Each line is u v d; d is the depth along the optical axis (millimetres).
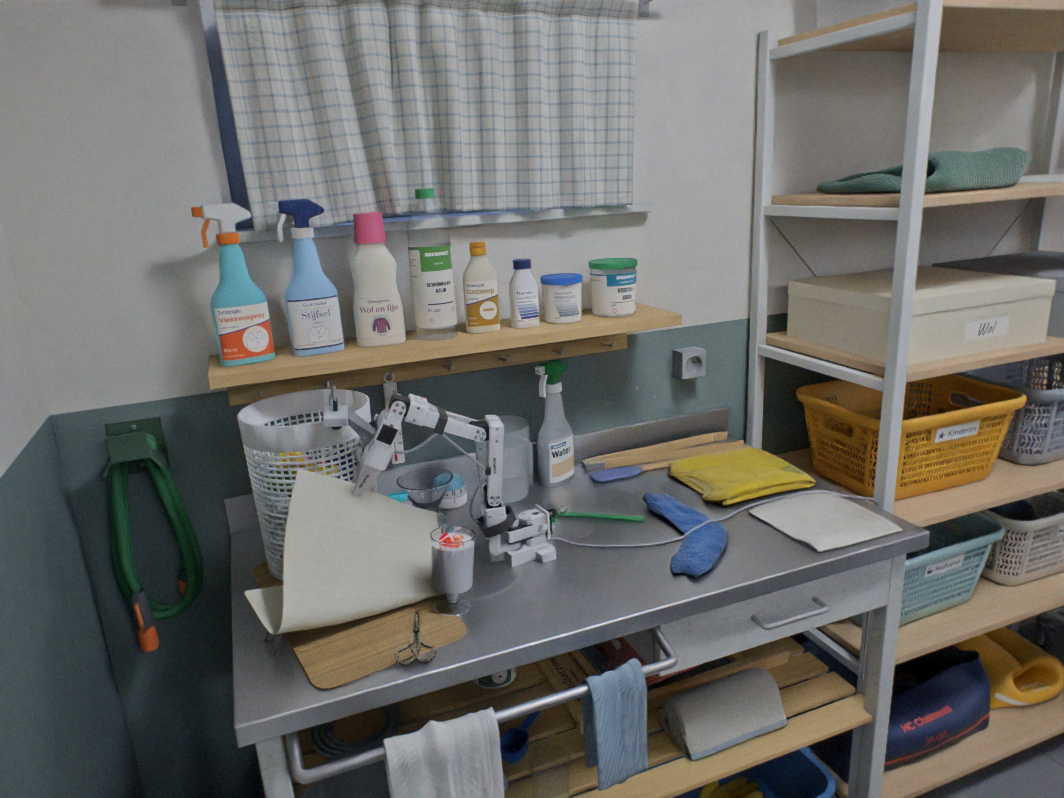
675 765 1351
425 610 1148
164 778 1541
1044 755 1971
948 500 1602
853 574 1309
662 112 1571
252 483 1235
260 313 1268
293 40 1246
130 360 1321
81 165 1222
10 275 1205
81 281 1263
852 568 1260
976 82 1858
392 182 1324
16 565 1017
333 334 1321
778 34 1624
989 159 1441
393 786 955
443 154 1379
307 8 1226
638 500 1496
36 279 1239
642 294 1664
